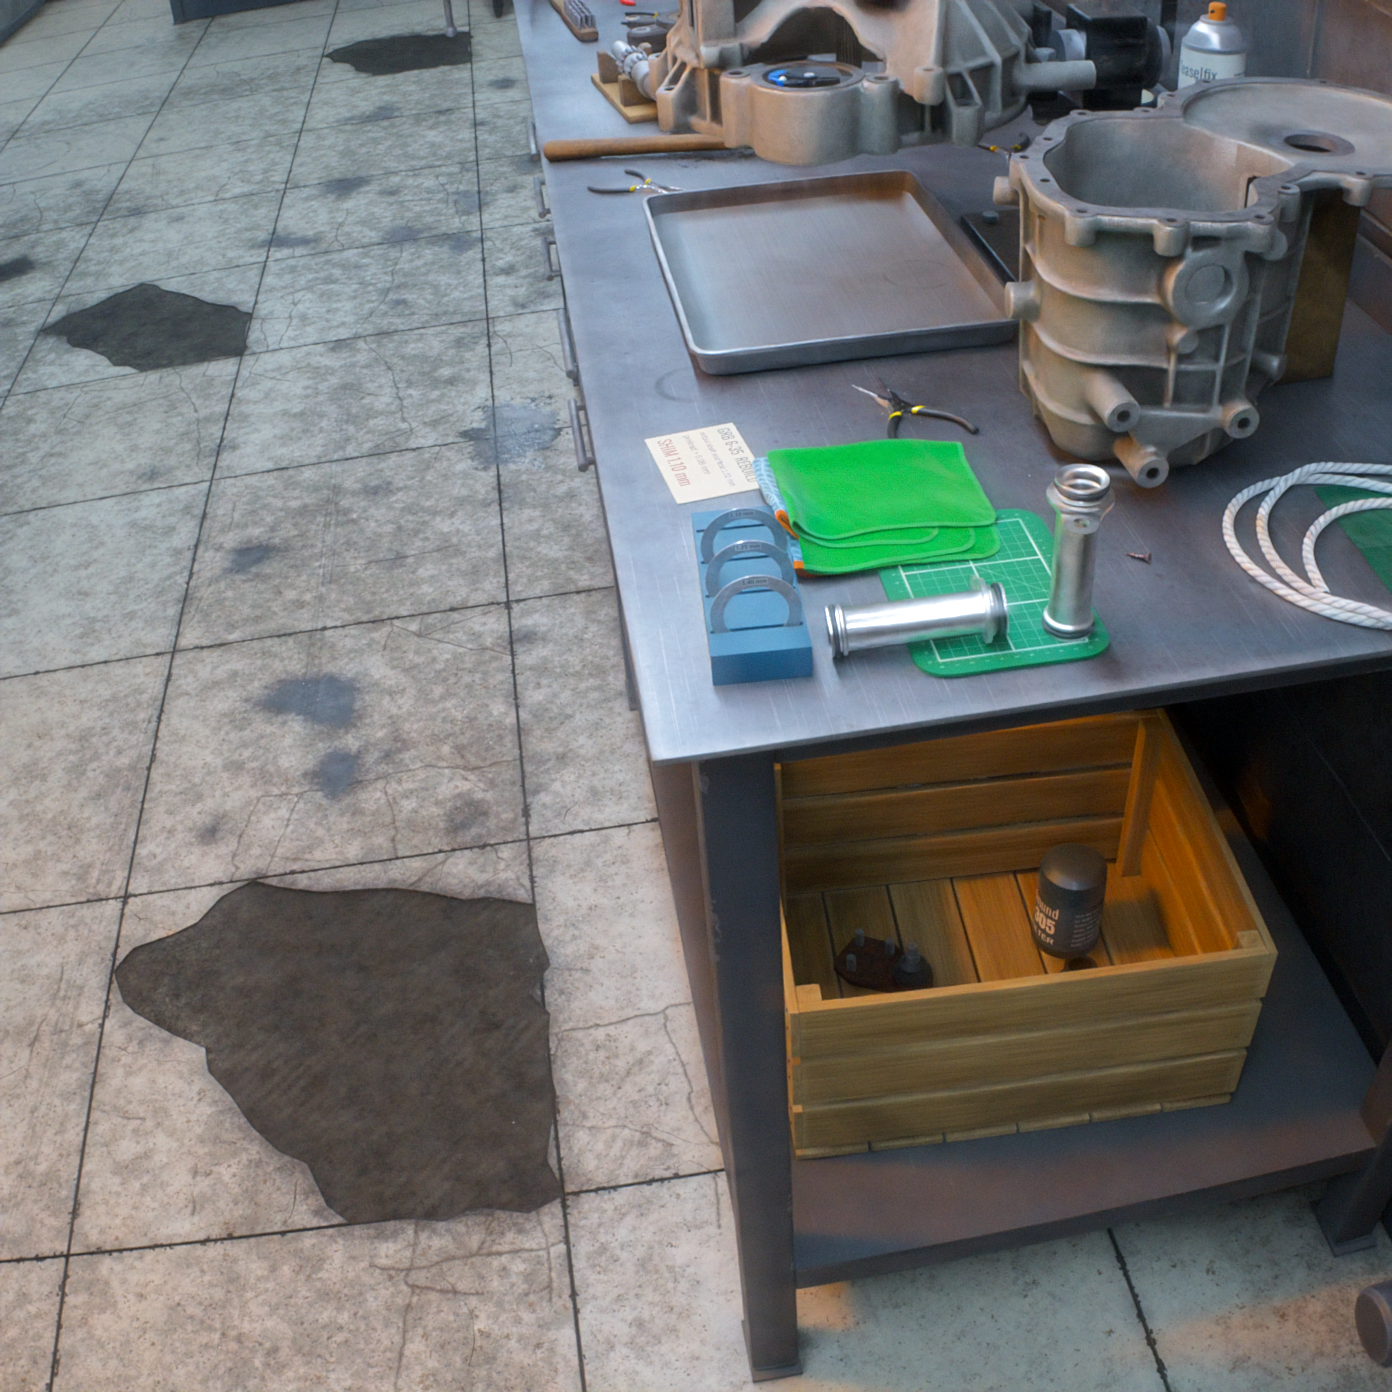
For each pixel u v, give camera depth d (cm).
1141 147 113.9
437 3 619.4
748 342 132.5
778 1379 150.0
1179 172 115.4
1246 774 182.4
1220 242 96.4
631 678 233.3
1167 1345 149.2
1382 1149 143.3
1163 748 160.3
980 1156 147.1
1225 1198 144.4
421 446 306.1
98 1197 170.9
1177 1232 159.6
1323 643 95.4
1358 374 123.8
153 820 222.8
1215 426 105.6
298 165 456.9
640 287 144.3
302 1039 189.3
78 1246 165.5
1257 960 134.4
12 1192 171.5
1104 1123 148.9
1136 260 99.0
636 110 185.5
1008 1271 157.9
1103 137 113.4
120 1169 174.0
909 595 101.5
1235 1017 139.8
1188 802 153.6
